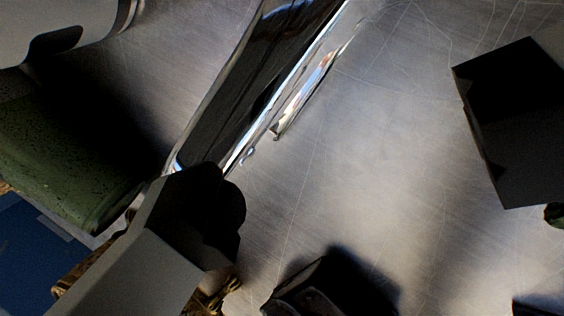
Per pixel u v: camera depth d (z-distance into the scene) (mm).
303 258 260
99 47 254
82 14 185
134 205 359
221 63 204
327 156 199
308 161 208
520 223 163
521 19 125
